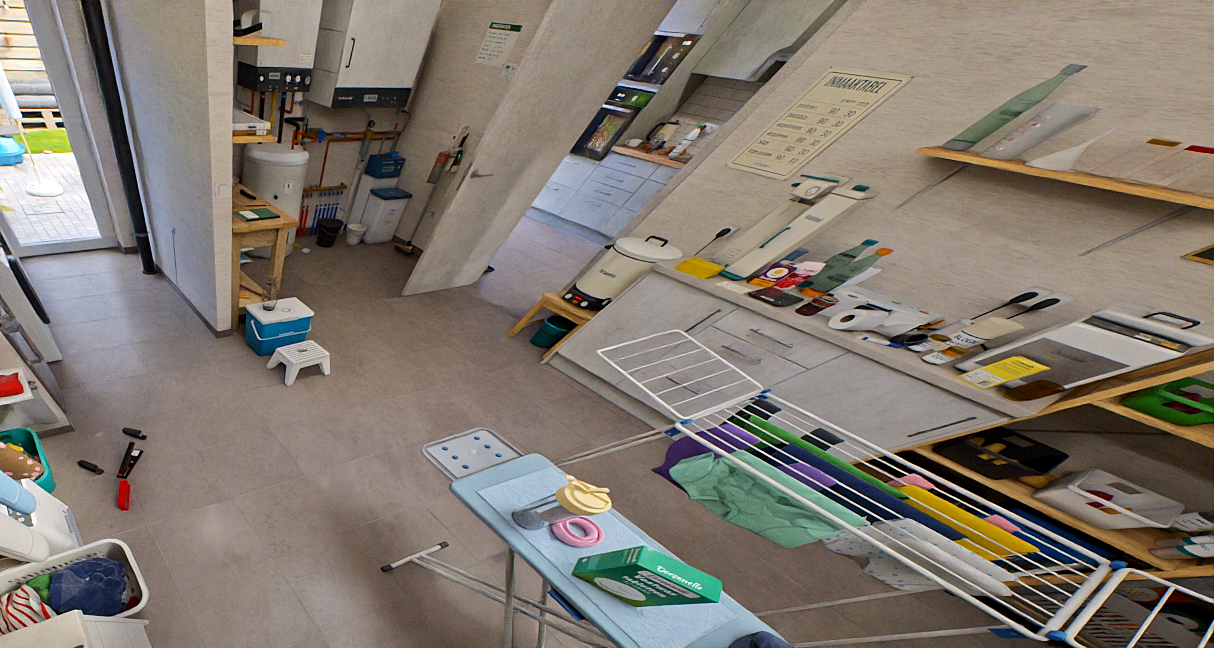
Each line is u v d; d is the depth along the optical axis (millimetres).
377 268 3690
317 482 2044
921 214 1668
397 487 2052
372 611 1632
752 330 1854
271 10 2291
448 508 1986
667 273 2032
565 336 2694
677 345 2143
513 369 2781
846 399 1734
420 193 3614
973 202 1568
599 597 899
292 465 2107
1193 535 1499
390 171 3585
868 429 1720
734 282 1949
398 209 3768
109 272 3349
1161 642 1609
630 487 2143
